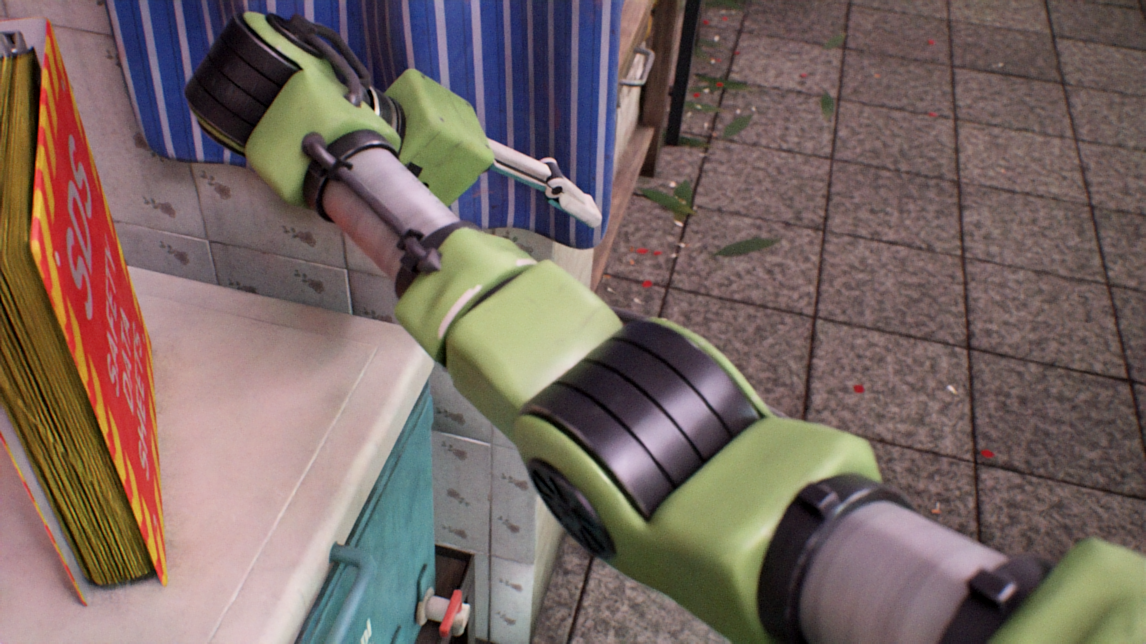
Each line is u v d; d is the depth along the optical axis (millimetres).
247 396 844
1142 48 2977
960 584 304
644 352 421
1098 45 2978
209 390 847
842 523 341
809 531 339
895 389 1886
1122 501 1715
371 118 546
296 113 526
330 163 511
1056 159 2504
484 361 449
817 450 366
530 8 763
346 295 1056
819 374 1905
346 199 516
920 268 2157
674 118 2413
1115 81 2818
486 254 476
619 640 1478
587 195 769
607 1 712
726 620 375
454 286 473
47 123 590
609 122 783
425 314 482
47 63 632
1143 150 2557
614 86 761
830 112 2614
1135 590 272
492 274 470
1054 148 2541
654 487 393
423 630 1147
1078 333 2027
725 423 407
